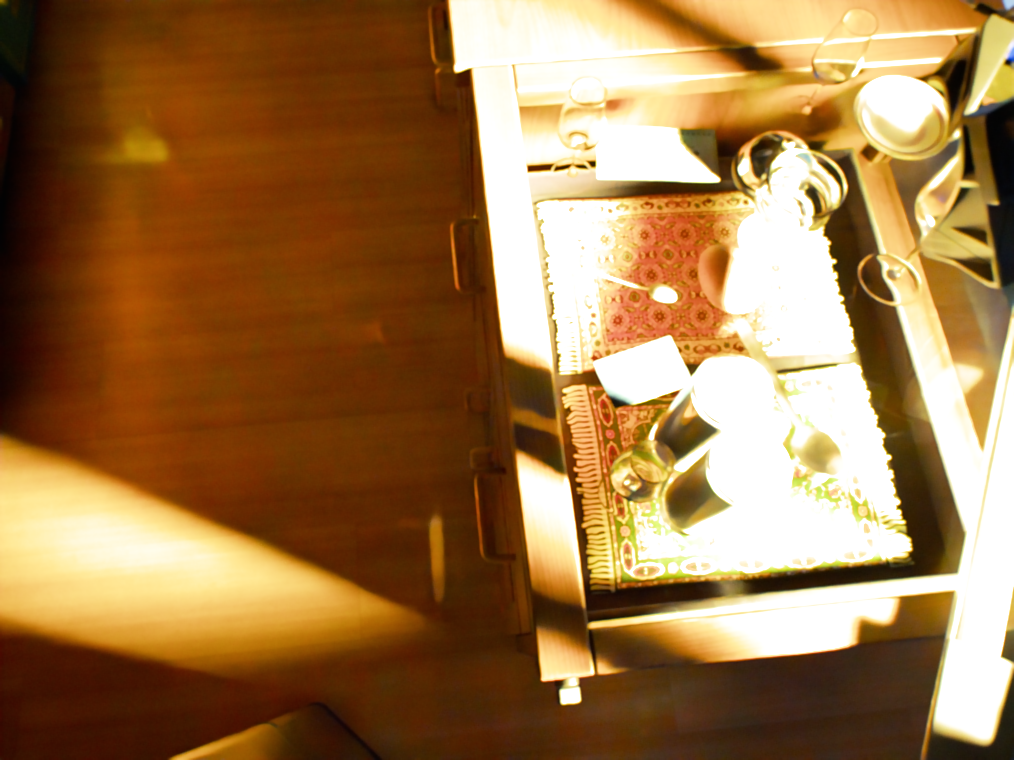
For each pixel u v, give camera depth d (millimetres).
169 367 1698
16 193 1838
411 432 1660
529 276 788
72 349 1708
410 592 1549
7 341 1711
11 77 1864
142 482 1612
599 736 1467
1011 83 550
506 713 1477
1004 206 406
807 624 679
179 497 1603
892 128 853
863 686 1507
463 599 1546
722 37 896
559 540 699
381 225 1828
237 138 1902
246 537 1578
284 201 1845
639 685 1499
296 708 1473
